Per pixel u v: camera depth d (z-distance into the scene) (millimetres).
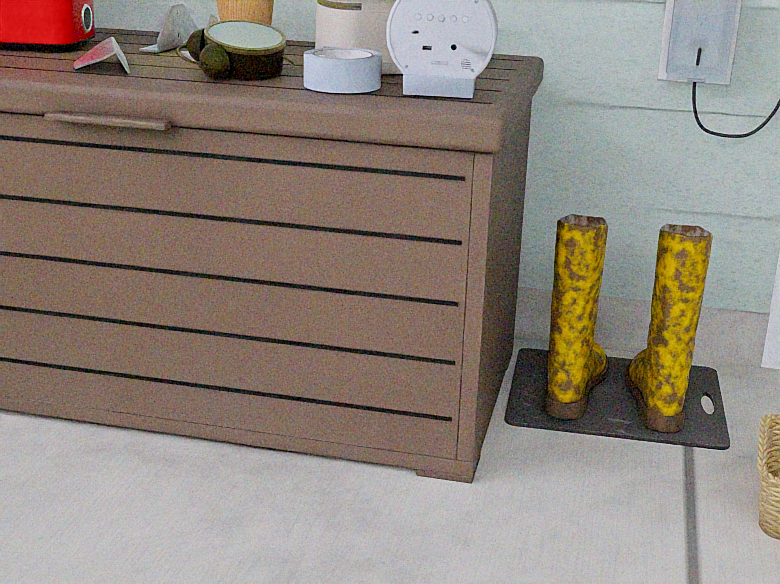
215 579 1382
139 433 1723
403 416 1596
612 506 1566
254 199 1526
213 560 1419
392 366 1571
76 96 1514
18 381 1732
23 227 1628
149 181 1553
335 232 1515
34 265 1647
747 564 1444
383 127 1430
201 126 1490
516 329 2102
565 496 1587
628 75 1882
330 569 1408
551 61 1903
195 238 1569
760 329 1993
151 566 1403
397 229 1494
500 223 1601
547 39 1893
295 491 1579
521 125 1742
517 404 1835
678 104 1879
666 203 1944
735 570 1431
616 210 1975
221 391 1652
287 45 1881
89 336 1671
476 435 1598
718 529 1519
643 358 1854
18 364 1720
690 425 1783
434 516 1529
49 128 1559
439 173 1452
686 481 1635
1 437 1699
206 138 1510
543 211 2006
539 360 2000
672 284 1661
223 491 1573
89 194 1583
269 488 1584
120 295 1632
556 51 1896
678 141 1905
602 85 1897
